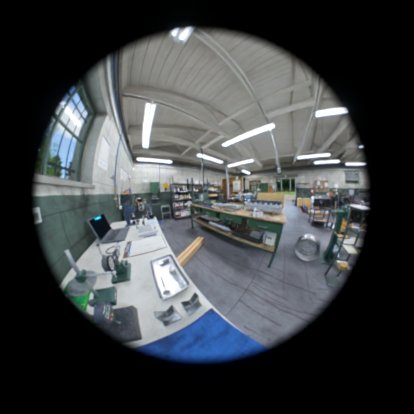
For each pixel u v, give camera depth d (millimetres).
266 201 1188
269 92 890
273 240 910
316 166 2349
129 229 706
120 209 1255
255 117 2241
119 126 761
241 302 439
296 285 328
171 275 278
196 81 788
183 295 187
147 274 259
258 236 1274
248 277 760
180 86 846
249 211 1373
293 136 2076
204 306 144
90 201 405
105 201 704
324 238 644
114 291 104
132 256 350
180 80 704
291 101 848
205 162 4586
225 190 6056
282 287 415
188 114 1258
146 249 445
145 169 2985
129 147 1779
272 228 859
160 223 3038
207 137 3910
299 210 2832
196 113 1300
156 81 580
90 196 409
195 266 1104
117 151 953
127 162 1838
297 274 454
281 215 925
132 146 2261
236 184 5109
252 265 956
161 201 3494
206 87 971
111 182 905
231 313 340
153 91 709
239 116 2250
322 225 1012
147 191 3092
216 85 926
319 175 2267
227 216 1508
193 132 3048
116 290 117
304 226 1454
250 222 1138
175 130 2513
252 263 997
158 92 768
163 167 3451
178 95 1016
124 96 481
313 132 1268
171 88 839
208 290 667
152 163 3117
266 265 863
